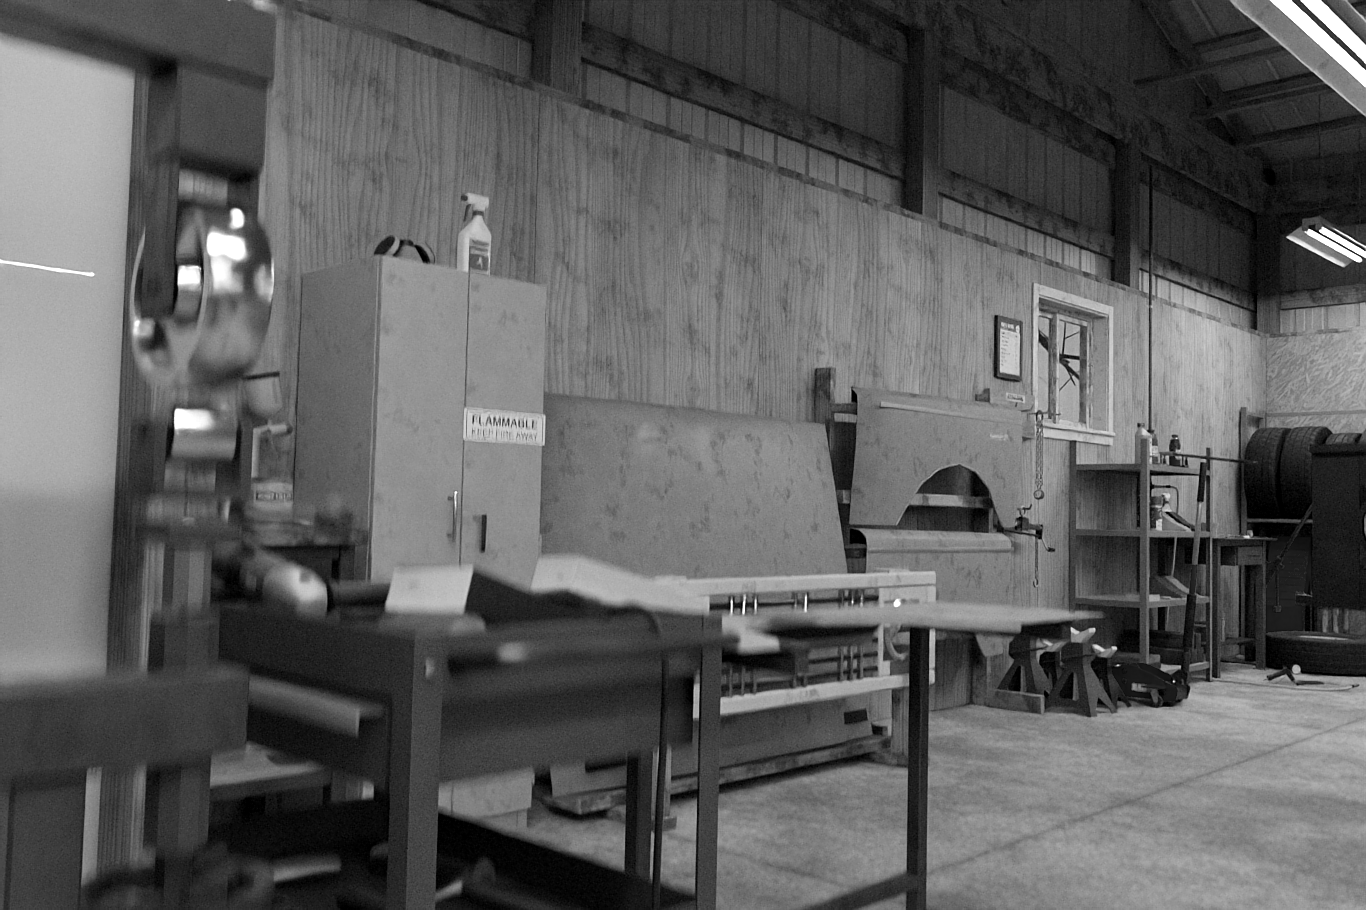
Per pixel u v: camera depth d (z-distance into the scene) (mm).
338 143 3719
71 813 849
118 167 1293
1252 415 9124
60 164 1251
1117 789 4356
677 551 4282
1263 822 3923
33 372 1229
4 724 813
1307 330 9314
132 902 891
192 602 922
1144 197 8285
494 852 1756
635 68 4782
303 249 3628
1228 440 8914
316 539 3062
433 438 3403
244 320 901
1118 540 7564
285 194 3590
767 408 5157
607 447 4193
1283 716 6118
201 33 920
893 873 3265
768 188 5189
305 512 892
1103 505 7424
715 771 1463
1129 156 7813
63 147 1254
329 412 3449
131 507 1248
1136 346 7808
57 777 838
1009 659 6573
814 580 4273
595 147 4480
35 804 833
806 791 4209
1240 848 3600
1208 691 6969
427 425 3390
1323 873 3361
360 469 3315
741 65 5320
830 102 5756
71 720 844
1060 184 7410
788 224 5282
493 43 4332
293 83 3616
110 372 1283
